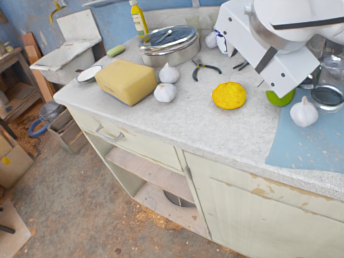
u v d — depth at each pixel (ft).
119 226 3.921
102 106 1.849
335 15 0.476
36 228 4.151
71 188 4.886
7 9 5.829
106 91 1.904
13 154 5.314
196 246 3.349
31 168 5.768
